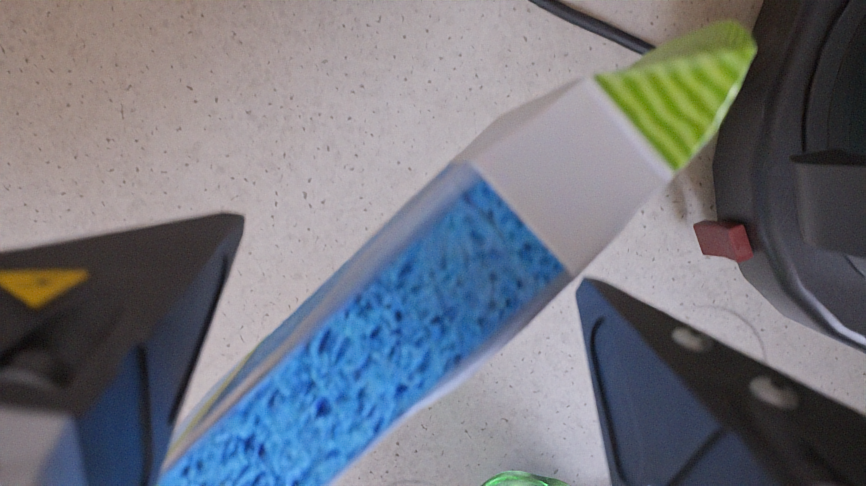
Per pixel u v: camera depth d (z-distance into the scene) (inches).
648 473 3.35
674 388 3.25
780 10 8.49
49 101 9.29
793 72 8.02
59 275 2.82
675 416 3.20
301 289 9.84
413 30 9.34
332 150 9.55
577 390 10.25
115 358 2.30
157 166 9.49
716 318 10.16
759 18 8.98
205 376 9.98
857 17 7.83
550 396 10.25
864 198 5.32
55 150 9.40
